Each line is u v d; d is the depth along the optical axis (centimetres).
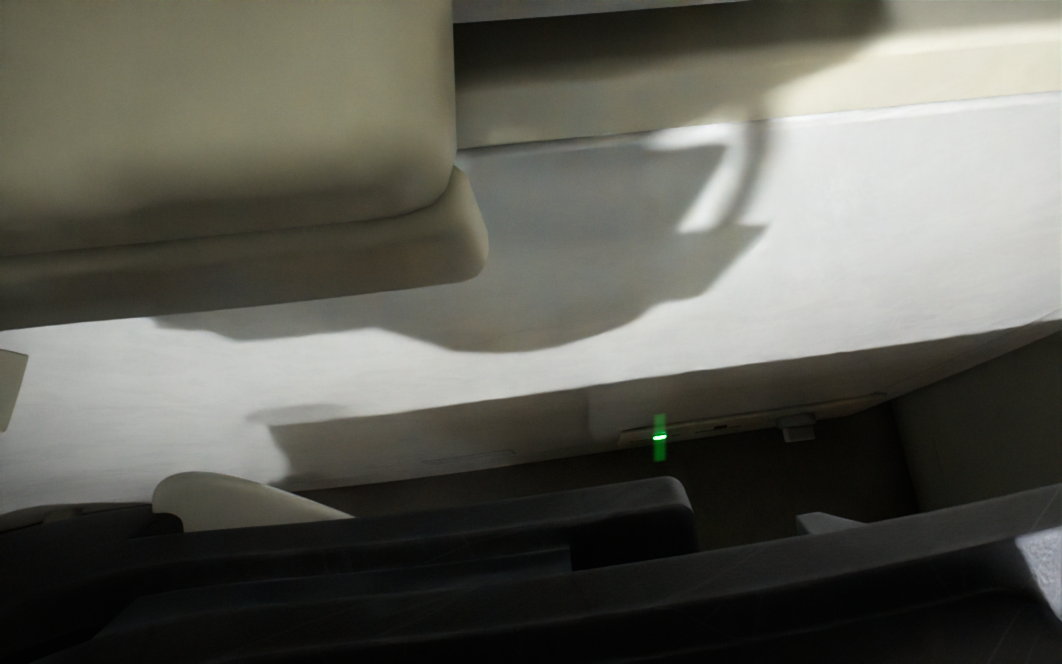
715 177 14.6
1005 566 5.2
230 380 24.7
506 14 8.6
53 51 5.1
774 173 14.8
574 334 25.5
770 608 5.0
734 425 64.9
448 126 5.6
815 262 21.3
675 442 81.6
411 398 32.3
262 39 5.2
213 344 20.4
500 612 5.1
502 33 10.7
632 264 19.1
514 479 79.1
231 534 6.9
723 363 35.7
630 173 13.8
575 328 24.7
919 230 19.8
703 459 80.9
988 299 30.2
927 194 17.2
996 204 18.7
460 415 39.0
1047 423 55.6
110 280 6.1
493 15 8.6
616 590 5.3
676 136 12.7
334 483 69.3
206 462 44.8
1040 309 34.7
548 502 7.1
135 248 5.9
